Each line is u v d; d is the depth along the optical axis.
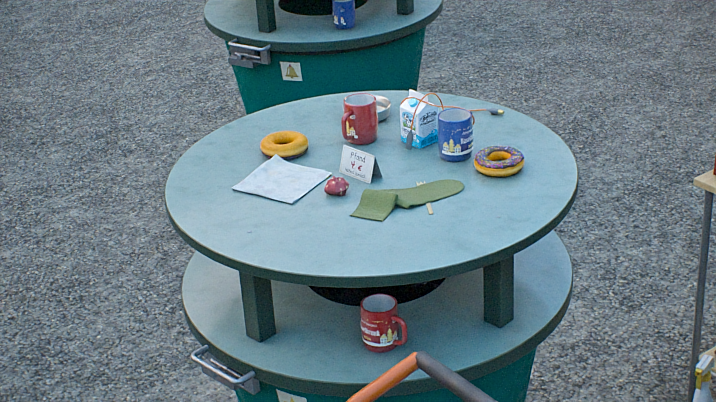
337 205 2.407
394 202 2.377
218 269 2.679
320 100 2.889
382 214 2.356
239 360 2.367
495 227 2.295
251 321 2.404
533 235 2.268
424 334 2.412
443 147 2.543
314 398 2.393
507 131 2.678
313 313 2.500
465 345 2.370
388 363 2.330
